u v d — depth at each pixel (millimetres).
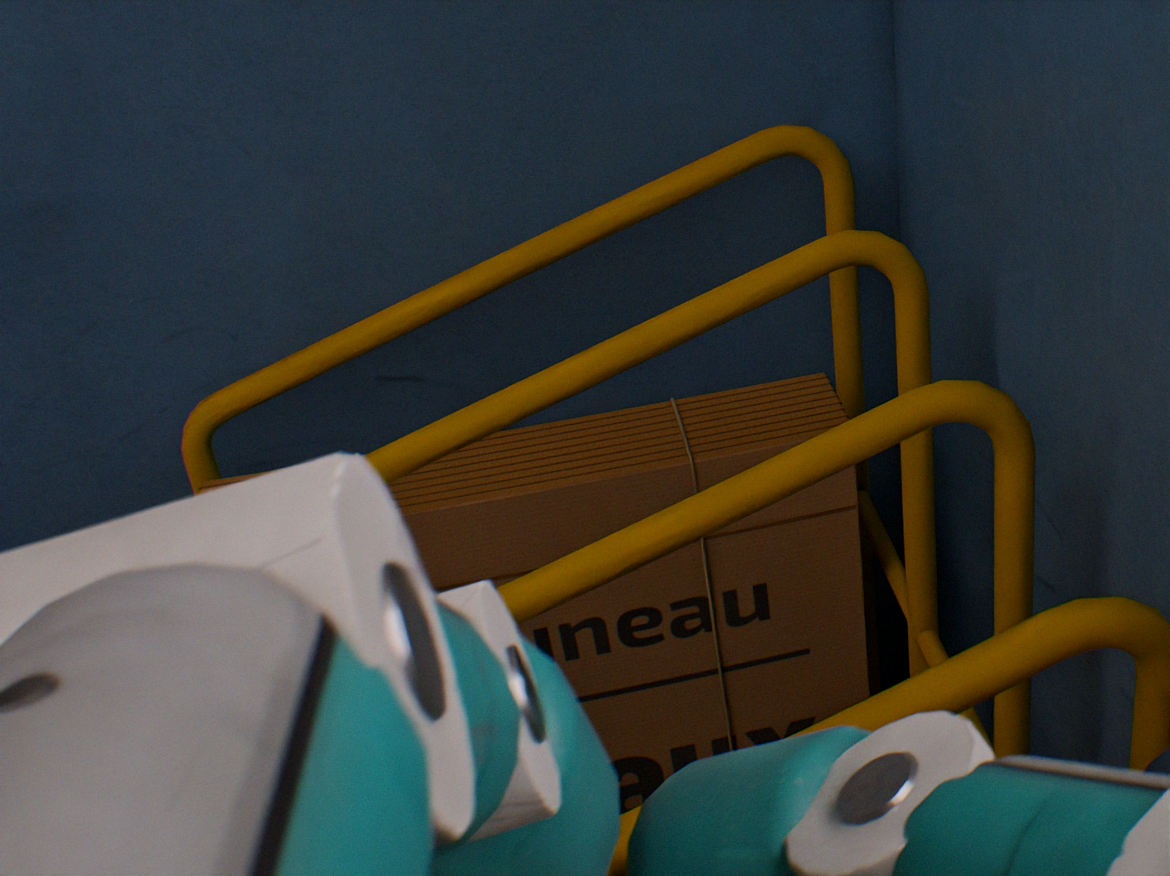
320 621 51
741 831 102
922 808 92
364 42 967
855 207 1142
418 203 1025
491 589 93
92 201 943
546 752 93
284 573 53
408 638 58
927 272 1106
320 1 945
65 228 943
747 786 105
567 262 1082
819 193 1127
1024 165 864
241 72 945
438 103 1001
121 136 933
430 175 1020
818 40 1076
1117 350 769
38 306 957
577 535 972
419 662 59
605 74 1034
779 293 881
